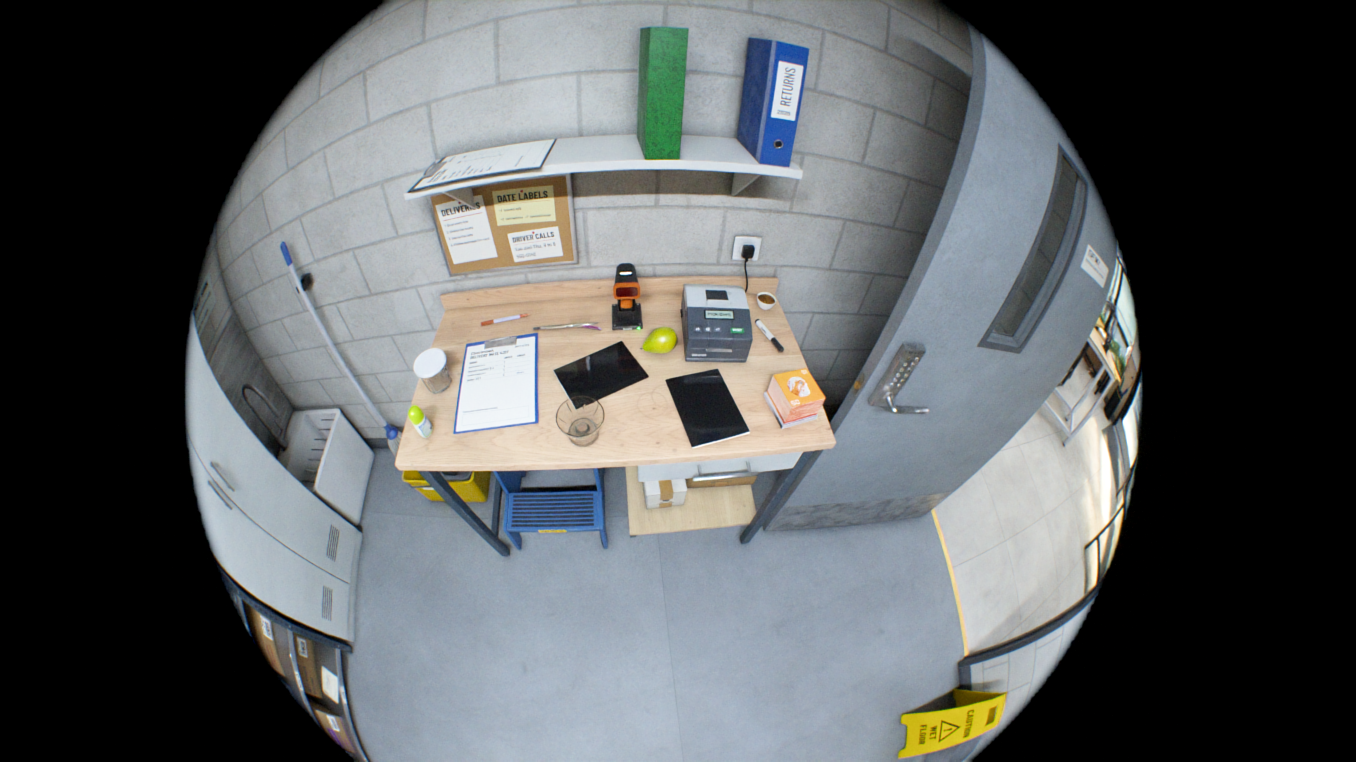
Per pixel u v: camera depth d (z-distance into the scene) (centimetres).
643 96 66.1
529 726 110.0
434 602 138.6
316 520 114.7
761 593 152.6
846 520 164.7
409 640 124.5
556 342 111.9
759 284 127.1
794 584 154.8
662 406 99.7
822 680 126.0
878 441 110.7
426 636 127.7
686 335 104.7
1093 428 212.3
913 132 83.3
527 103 75.5
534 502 151.3
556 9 55.6
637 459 90.3
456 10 47.2
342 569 125.1
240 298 87.4
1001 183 44.2
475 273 113.4
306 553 101.5
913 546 163.2
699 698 123.7
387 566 144.6
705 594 152.3
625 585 153.5
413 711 101.6
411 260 104.6
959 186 48.2
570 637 137.6
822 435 96.1
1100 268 46.6
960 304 68.1
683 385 103.3
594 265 117.9
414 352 135.0
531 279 118.8
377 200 85.3
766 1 56.2
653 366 107.7
